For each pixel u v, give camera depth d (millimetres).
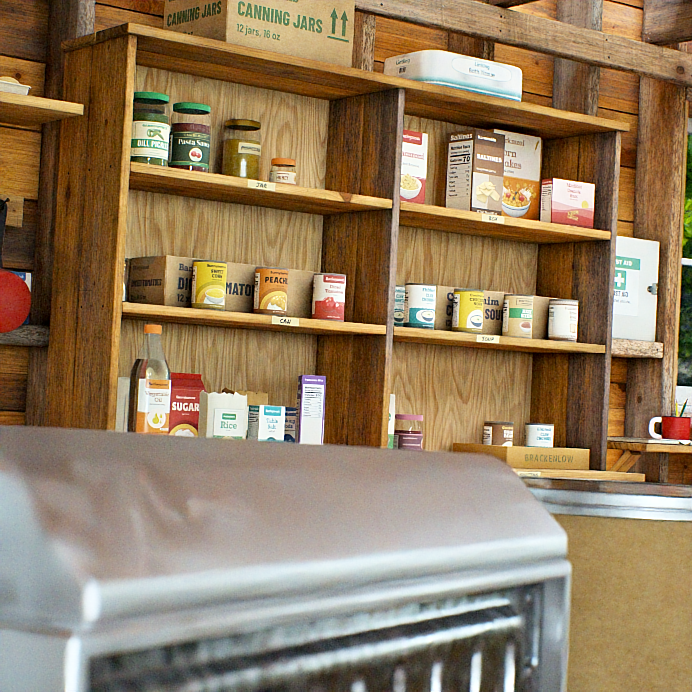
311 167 4303
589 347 4505
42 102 3581
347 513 1266
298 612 1150
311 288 4106
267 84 4163
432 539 1344
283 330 4166
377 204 4078
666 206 5122
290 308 4068
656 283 5064
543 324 4557
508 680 1499
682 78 5072
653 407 5113
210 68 4000
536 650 1586
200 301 3827
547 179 4516
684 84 5112
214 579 1059
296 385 4277
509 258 4708
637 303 5058
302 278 4090
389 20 4655
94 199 3743
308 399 3937
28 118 3724
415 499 1380
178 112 3929
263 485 1200
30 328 3848
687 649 2515
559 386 4671
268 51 3866
